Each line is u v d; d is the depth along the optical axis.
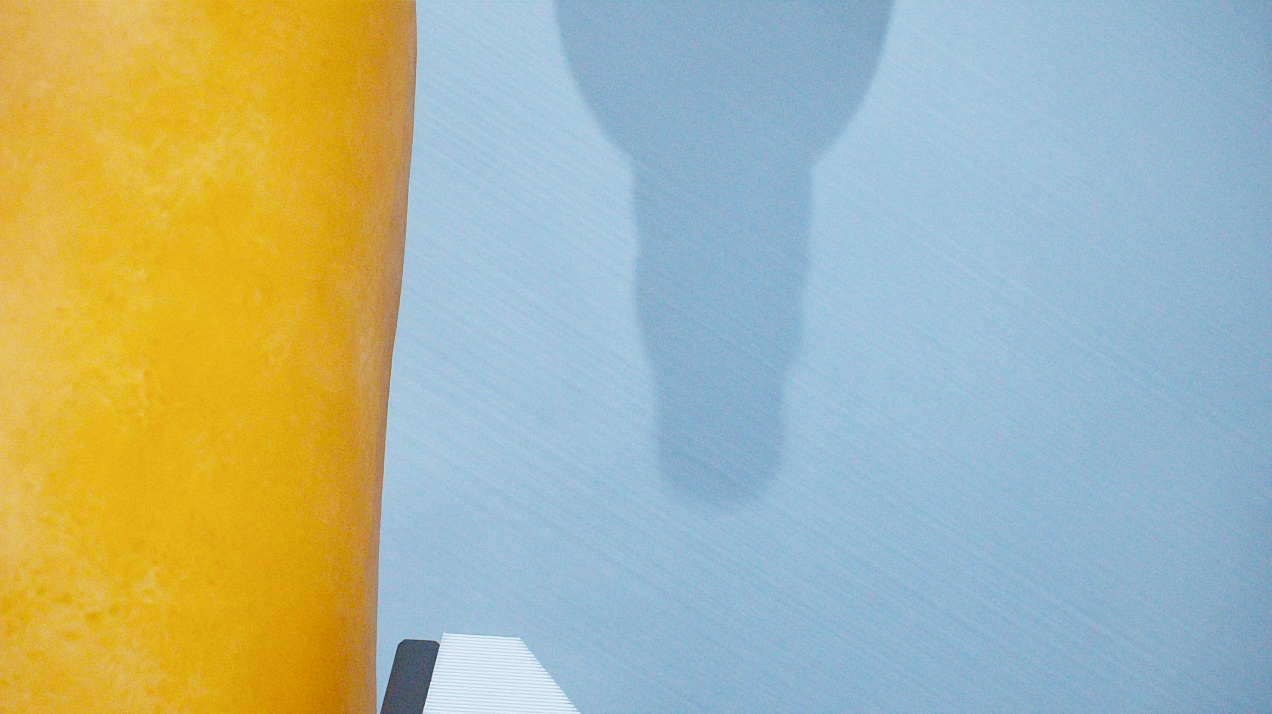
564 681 0.337
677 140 0.331
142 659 0.123
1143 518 0.344
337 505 0.133
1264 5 0.338
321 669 0.131
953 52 0.334
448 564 0.334
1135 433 0.342
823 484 0.338
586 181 0.330
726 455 0.336
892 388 0.338
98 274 0.126
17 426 0.123
